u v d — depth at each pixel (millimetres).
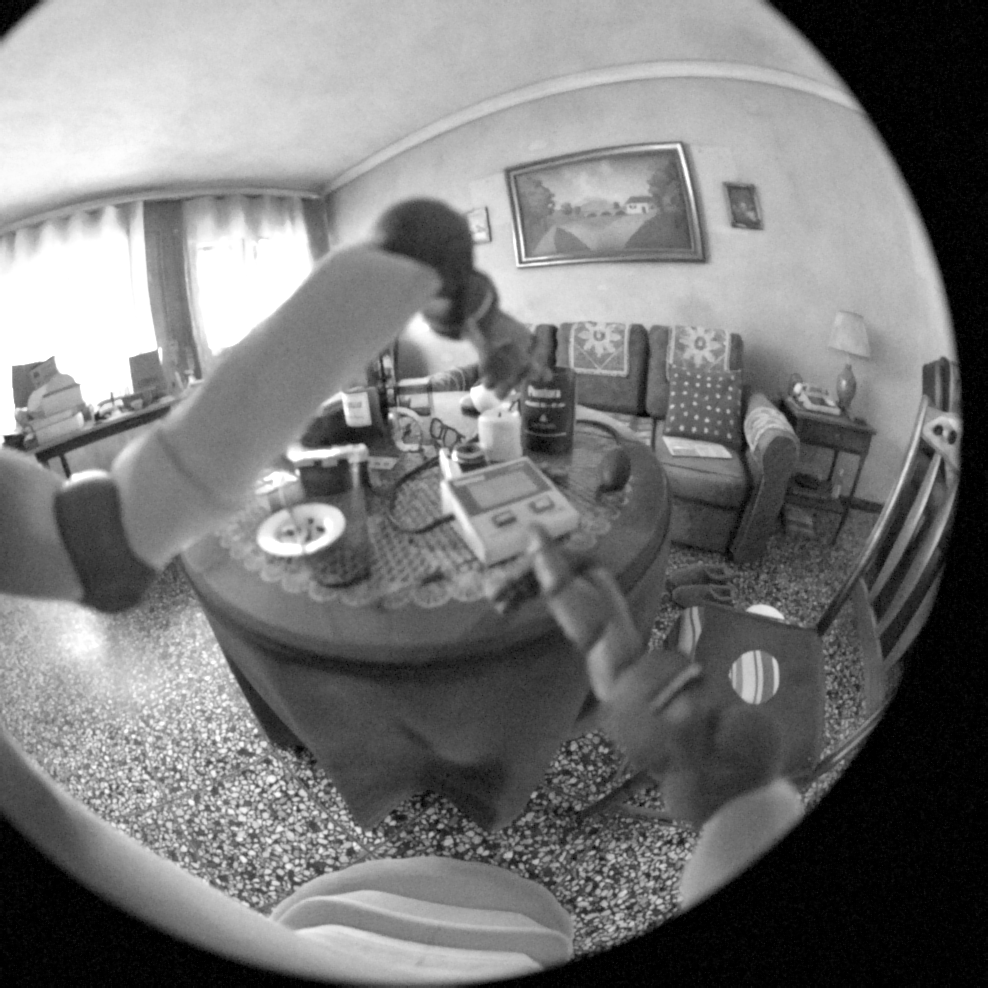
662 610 877
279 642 262
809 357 897
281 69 1109
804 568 667
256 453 177
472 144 1947
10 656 554
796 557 744
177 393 2103
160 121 1170
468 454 477
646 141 1170
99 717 540
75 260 1618
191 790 425
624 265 1607
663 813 199
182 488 155
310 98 1476
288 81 1241
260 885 191
